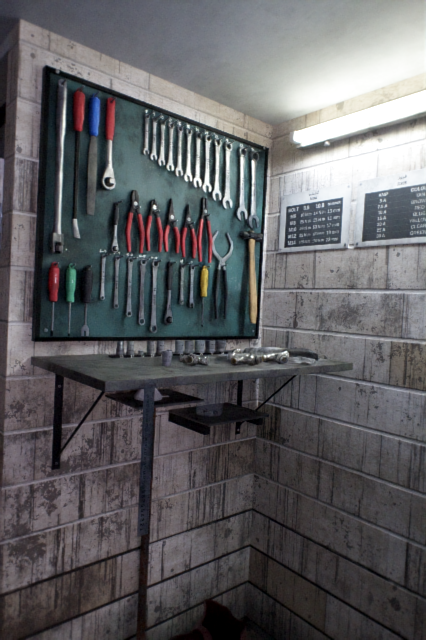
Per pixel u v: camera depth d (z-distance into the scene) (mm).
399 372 1358
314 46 1220
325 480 1547
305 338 1623
